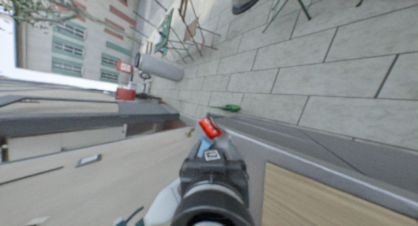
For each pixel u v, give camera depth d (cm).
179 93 225.8
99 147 60.0
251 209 23.8
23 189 32.4
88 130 154.8
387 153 36.6
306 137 43.0
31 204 29.0
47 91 256.5
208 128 28.7
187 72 207.9
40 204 29.3
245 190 8.5
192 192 7.4
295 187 18.0
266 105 95.4
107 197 33.8
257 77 103.8
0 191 31.0
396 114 51.5
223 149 31.0
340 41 66.6
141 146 67.9
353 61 62.2
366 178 14.9
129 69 339.1
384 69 54.8
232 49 129.7
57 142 134.1
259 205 22.7
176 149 70.9
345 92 63.4
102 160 50.0
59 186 34.9
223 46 141.4
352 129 60.5
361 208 13.3
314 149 28.6
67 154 50.5
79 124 104.2
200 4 194.0
